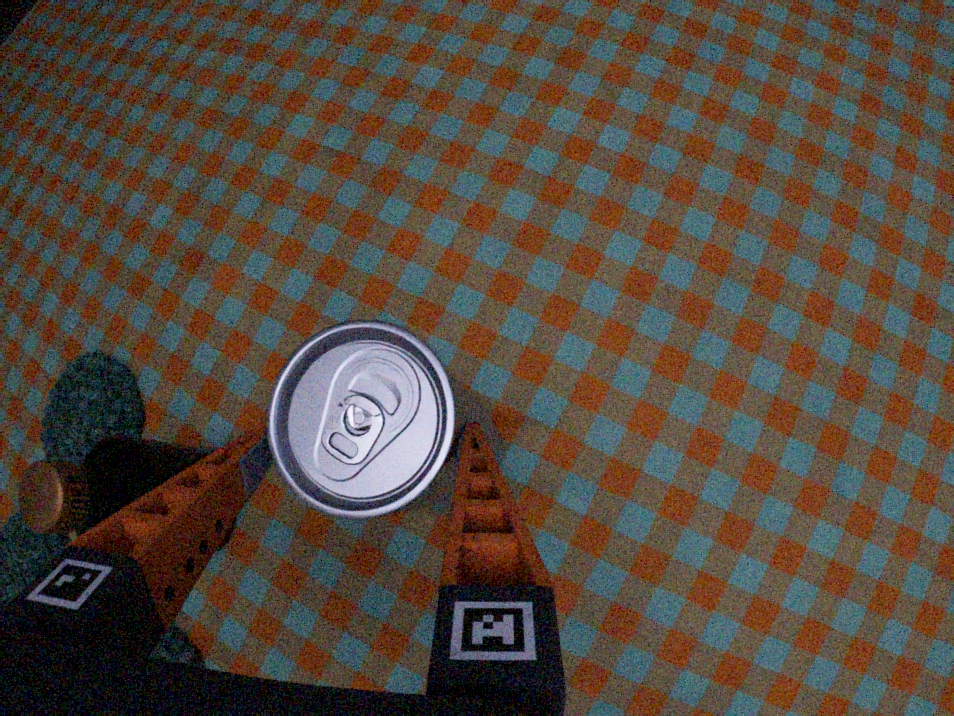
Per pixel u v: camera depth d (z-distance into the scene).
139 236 0.373
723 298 0.310
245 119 0.385
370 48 0.386
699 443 0.293
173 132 0.394
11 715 0.051
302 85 0.386
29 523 0.180
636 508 0.289
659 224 0.325
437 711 0.060
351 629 0.290
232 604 0.301
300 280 0.345
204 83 0.403
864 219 0.310
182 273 0.359
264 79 0.393
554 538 0.290
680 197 0.328
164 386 0.340
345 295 0.338
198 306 0.351
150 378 0.343
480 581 0.110
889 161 0.317
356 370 0.164
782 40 0.349
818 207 0.316
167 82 0.411
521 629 0.082
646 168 0.335
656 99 0.347
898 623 0.252
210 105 0.395
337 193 0.357
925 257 0.299
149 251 0.368
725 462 0.288
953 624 0.246
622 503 0.290
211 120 0.391
